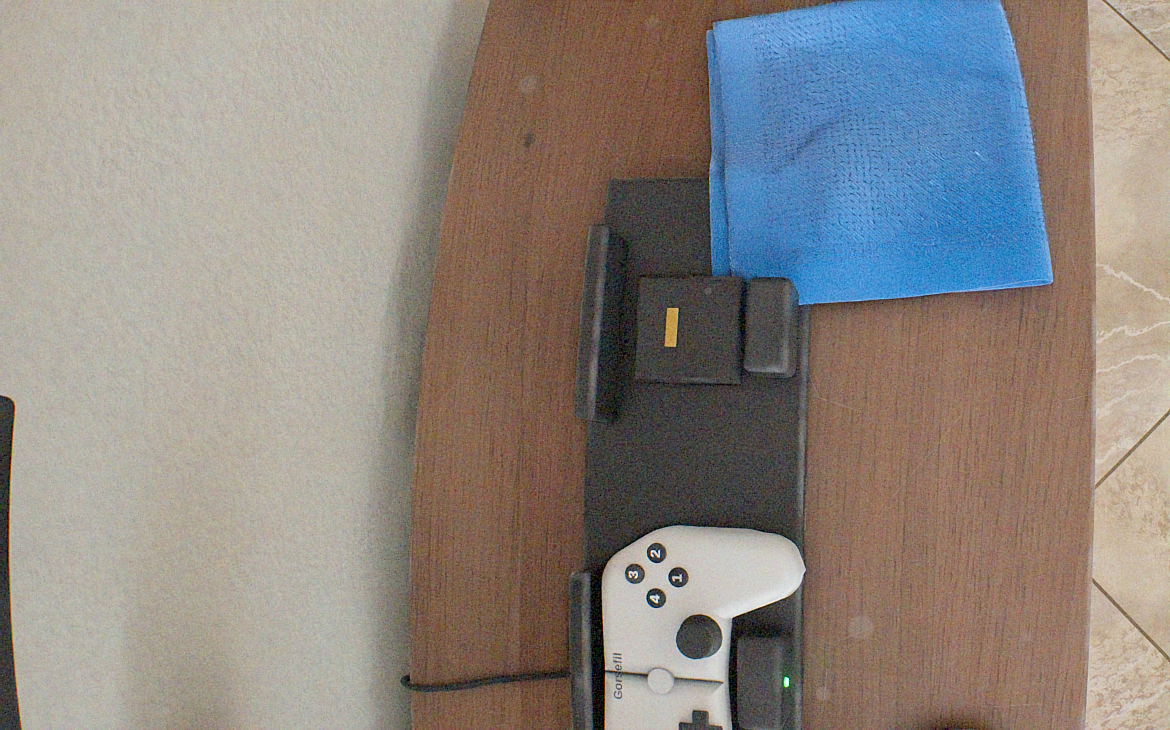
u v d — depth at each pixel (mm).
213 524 308
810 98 460
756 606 379
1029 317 451
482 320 447
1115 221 1129
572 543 425
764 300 403
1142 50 1178
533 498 429
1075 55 480
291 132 365
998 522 432
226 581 314
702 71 475
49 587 199
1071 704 414
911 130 457
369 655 435
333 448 416
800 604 409
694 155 466
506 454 433
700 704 365
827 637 419
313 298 396
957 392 444
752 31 451
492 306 448
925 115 459
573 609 371
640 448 420
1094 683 1018
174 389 286
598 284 398
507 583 420
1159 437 1077
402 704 465
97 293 237
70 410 221
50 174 205
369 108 436
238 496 329
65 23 199
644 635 370
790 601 408
